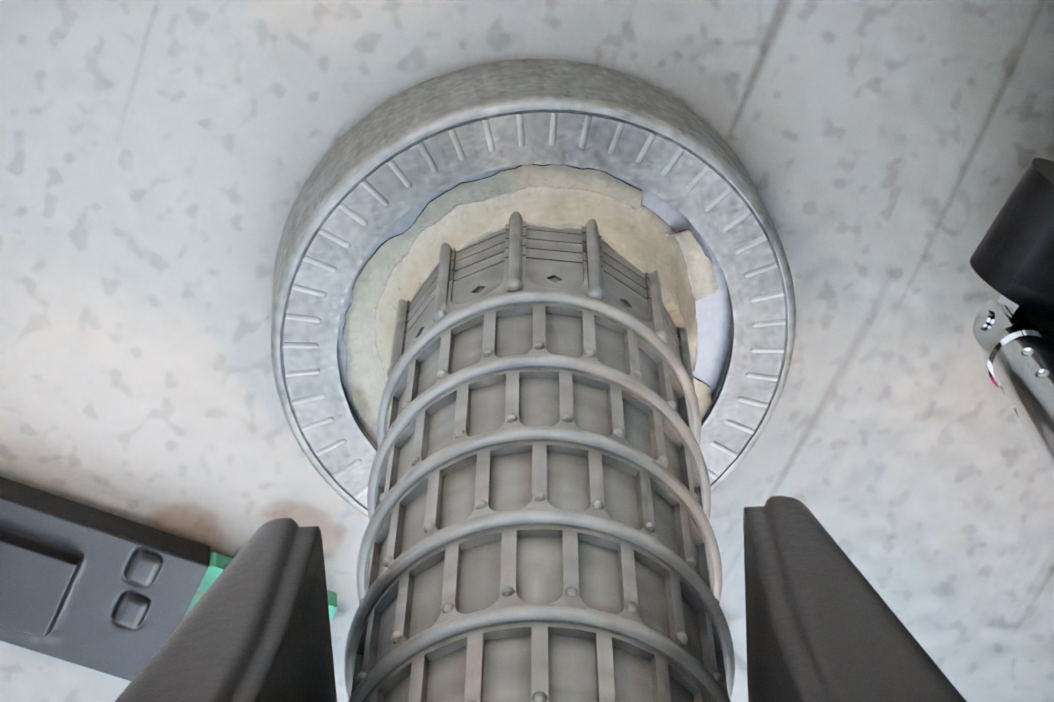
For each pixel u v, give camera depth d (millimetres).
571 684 87
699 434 123
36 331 140
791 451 151
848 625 81
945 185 141
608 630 90
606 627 90
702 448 139
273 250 139
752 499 153
